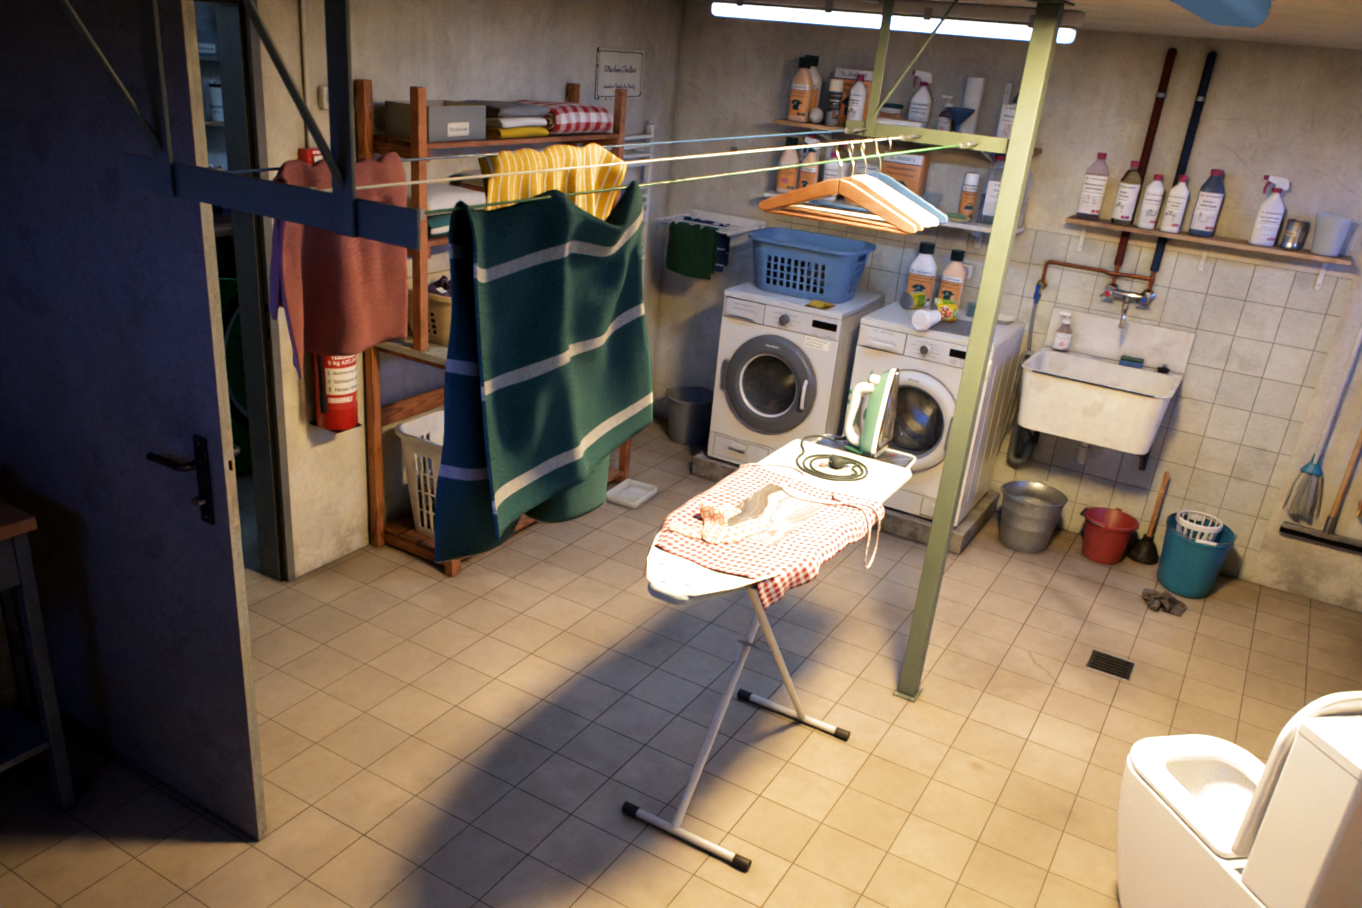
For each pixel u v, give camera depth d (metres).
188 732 2.800
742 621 4.069
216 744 2.746
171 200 2.168
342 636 3.737
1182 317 4.590
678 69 5.434
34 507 2.851
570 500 1.643
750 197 5.449
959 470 3.331
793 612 4.168
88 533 2.748
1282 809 2.260
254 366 3.734
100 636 2.884
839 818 3.072
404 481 4.483
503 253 1.370
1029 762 3.397
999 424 4.983
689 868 2.837
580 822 2.965
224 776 2.775
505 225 1.361
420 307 3.834
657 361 6.052
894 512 4.907
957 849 2.994
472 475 1.415
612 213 1.520
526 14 4.339
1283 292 4.369
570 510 1.658
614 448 1.648
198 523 2.477
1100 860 3.002
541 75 4.525
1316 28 2.955
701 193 5.584
